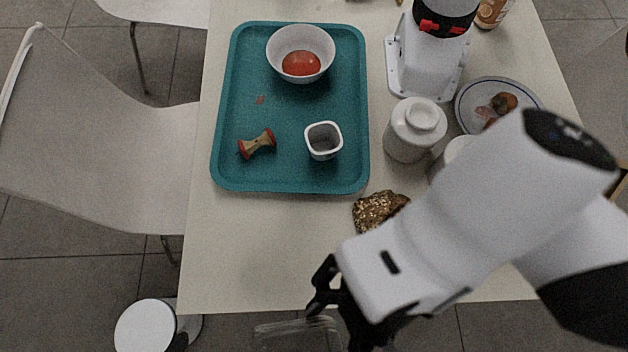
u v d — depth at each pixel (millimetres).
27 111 636
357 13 772
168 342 906
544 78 708
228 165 609
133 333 908
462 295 262
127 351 893
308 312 407
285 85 683
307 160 618
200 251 553
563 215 205
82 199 740
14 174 581
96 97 824
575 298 241
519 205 206
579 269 241
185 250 553
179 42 1668
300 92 677
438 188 249
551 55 733
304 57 696
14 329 1152
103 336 1149
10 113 599
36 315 1171
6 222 1297
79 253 1256
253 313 1187
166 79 1578
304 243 562
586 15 1796
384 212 543
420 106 554
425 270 252
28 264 1238
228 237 563
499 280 544
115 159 890
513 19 774
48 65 685
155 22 1137
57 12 1732
